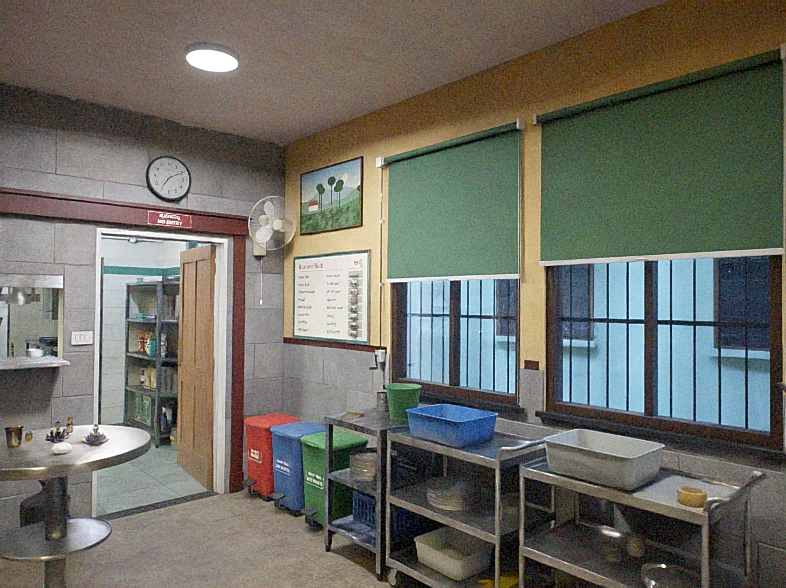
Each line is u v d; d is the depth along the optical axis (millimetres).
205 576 3253
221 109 4176
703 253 2476
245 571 3318
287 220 4720
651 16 2694
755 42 2371
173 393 6278
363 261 4226
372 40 3058
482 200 3400
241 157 4790
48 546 2197
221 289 4699
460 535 3253
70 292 3912
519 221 3200
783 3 2300
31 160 3763
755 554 2333
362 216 4258
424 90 3770
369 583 3188
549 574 3037
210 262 4765
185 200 4463
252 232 4855
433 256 3688
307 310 4761
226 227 4640
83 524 2415
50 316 8630
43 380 3800
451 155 3596
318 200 4672
